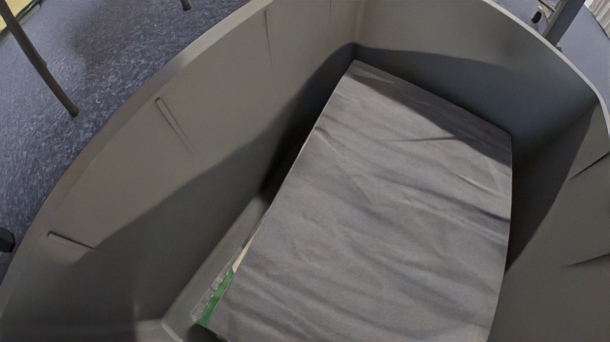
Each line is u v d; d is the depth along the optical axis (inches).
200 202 8.40
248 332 5.81
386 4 10.59
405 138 8.67
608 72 23.69
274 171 13.09
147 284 7.51
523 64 7.89
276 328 5.86
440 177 7.89
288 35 7.92
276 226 6.97
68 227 3.85
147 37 19.80
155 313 8.84
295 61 9.26
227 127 7.73
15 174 12.99
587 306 3.17
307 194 7.49
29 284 2.96
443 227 7.01
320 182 7.72
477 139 8.71
